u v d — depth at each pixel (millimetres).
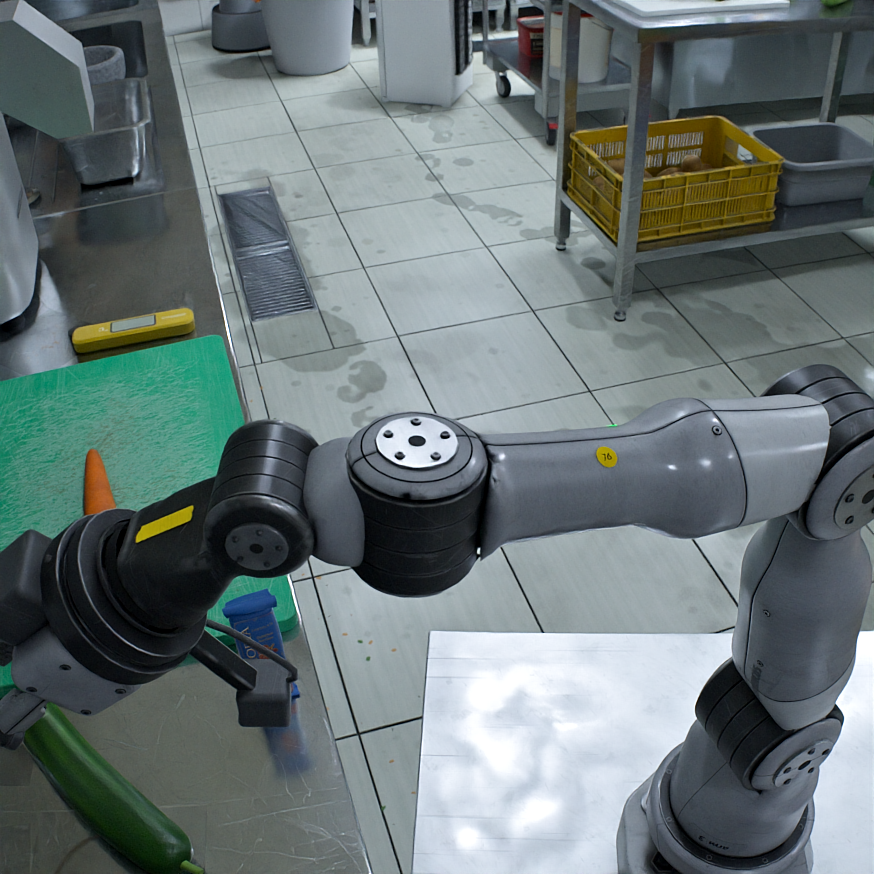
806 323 2671
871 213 2735
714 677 570
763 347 2582
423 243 3063
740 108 3971
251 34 4656
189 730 724
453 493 309
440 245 3050
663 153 2852
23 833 651
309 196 3358
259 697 409
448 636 891
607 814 744
